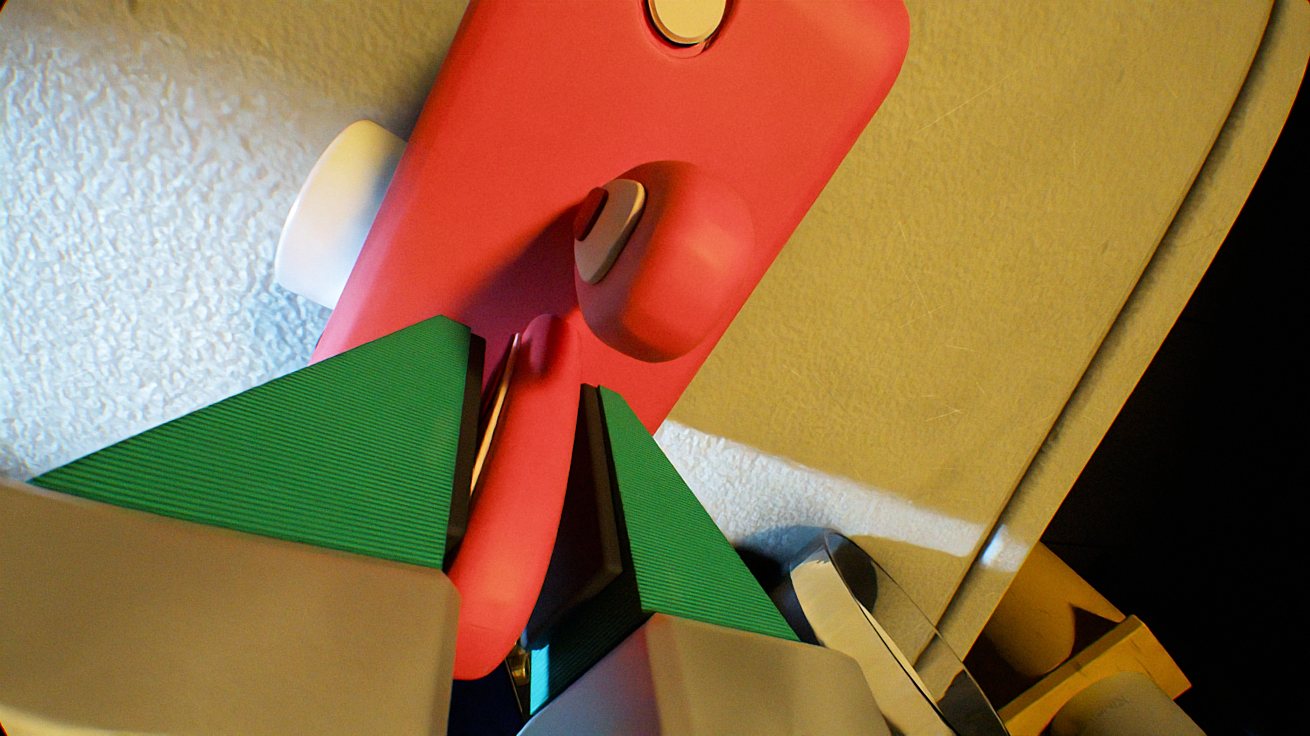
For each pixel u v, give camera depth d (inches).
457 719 5.63
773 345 6.26
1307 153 40.82
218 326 5.11
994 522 8.48
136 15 4.09
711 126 2.40
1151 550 57.94
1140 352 7.34
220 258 4.88
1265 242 43.56
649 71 2.27
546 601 2.01
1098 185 6.17
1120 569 58.32
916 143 5.59
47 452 5.29
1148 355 7.39
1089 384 7.49
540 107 2.25
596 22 2.17
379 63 4.50
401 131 4.72
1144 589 55.66
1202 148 6.23
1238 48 5.79
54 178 4.41
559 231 2.47
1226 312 45.85
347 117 4.61
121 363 5.09
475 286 2.51
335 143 3.17
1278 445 54.80
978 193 5.94
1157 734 15.20
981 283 6.43
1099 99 5.75
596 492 2.05
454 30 4.50
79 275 4.73
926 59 5.26
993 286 6.48
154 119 4.38
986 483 7.86
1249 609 67.64
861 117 2.52
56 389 5.08
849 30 2.34
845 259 5.98
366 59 4.47
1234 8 5.60
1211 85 5.92
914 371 6.79
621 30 2.19
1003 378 7.10
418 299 2.49
